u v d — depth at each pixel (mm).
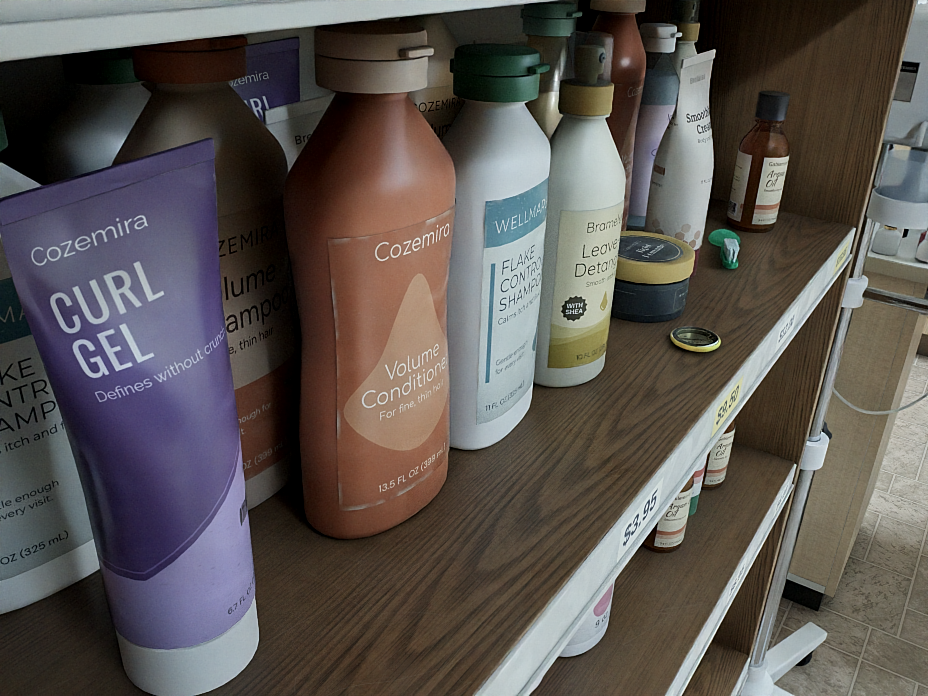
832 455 1546
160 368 235
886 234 1363
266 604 321
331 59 283
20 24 96
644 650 645
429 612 320
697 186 598
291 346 369
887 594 1763
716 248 697
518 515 375
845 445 1525
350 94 291
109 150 370
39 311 209
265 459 367
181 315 244
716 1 761
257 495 370
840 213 768
